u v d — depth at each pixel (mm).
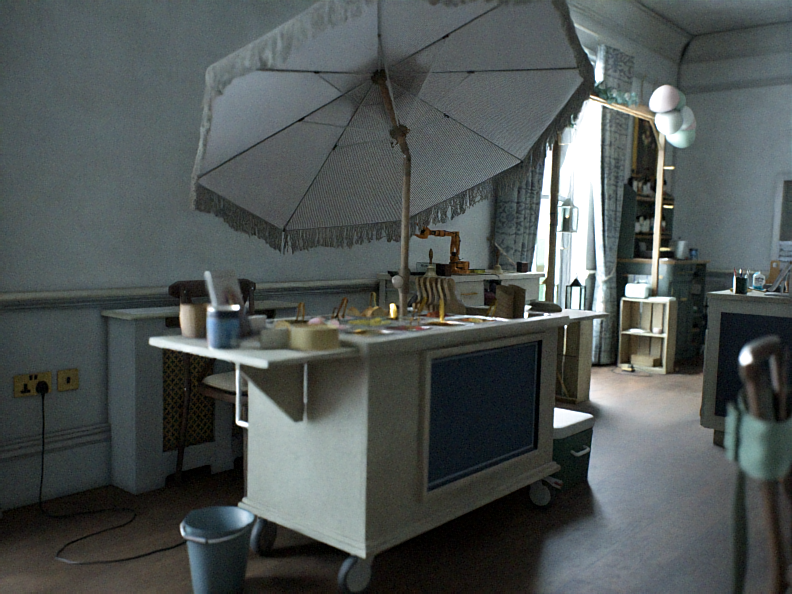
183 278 3496
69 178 3052
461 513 2581
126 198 3249
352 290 4357
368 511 2250
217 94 2335
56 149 3003
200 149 2581
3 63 2828
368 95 3046
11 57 2848
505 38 2733
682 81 7881
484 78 2988
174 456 3268
